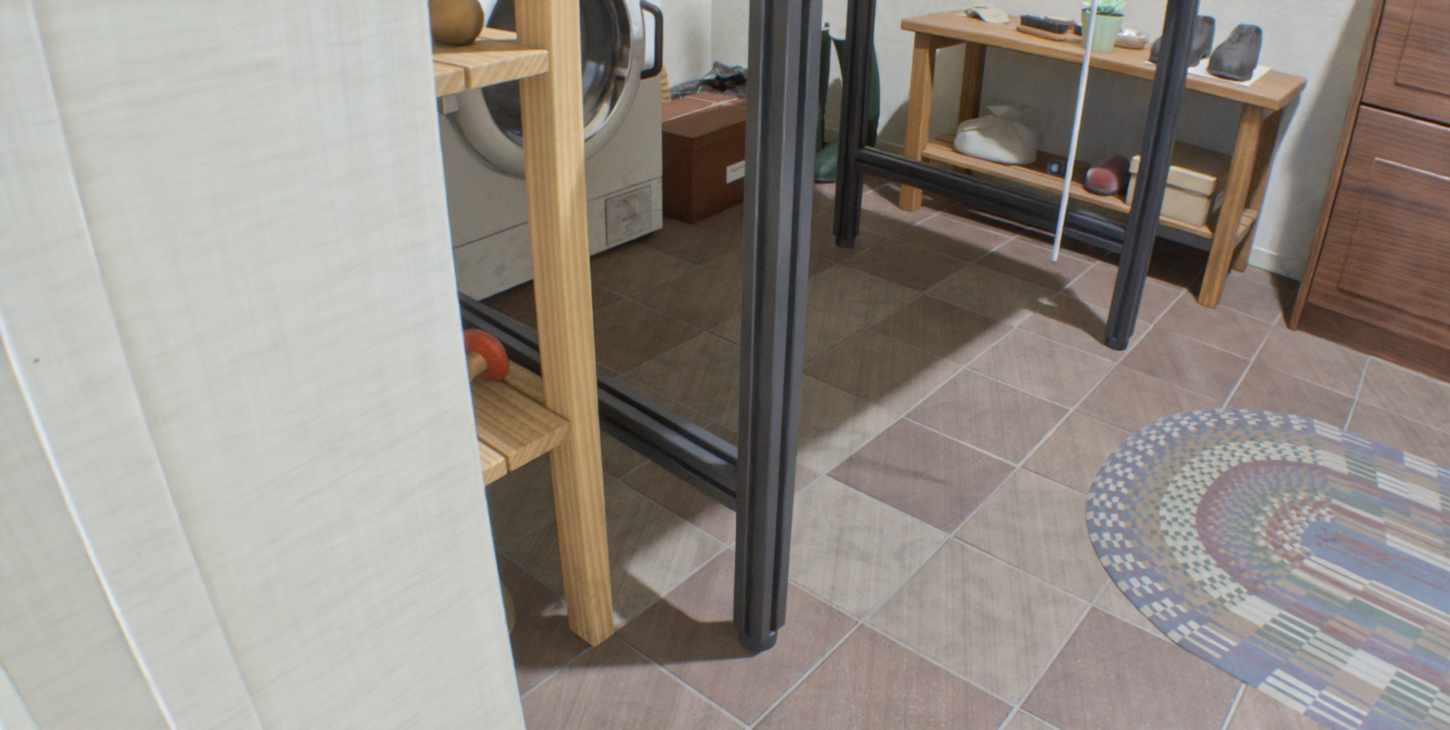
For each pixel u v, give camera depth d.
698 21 2.800
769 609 1.001
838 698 0.976
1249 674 0.983
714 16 2.826
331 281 0.325
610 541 1.190
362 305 0.339
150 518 0.283
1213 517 1.235
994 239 2.108
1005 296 1.848
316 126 0.299
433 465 0.392
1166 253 2.080
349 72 0.302
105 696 0.299
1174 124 1.464
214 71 0.265
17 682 0.271
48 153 0.224
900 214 2.224
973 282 1.900
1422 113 1.448
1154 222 1.551
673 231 2.094
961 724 0.944
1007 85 2.297
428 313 0.364
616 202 1.922
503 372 0.916
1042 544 1.198
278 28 0.276
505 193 1.692
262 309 0.307
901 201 2.245
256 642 0.346
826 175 2.387
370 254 0.334
